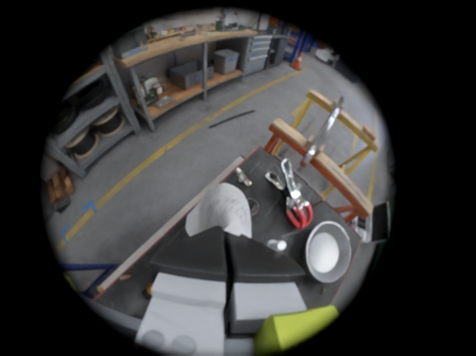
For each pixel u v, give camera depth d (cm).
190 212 35.1
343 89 280.1
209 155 157.2
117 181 139.2
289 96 219.2
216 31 127.5
